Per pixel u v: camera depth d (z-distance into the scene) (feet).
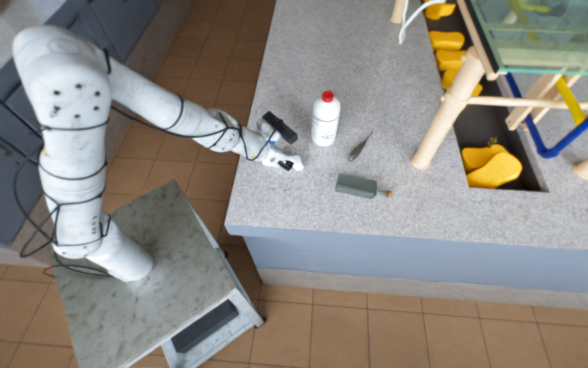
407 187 3.350
